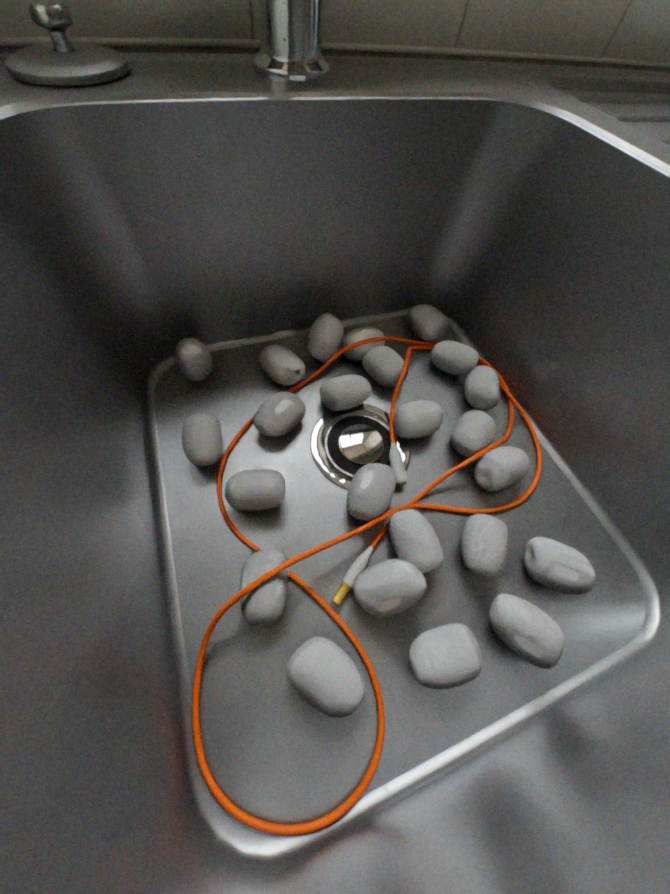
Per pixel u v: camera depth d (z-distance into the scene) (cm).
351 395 27.6
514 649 19.9
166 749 15.6
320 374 32.1
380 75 23.4
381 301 35.6
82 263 21.5
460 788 15.9
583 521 26.2
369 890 12.4
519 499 26.4
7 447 11.7
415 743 18.4
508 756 16.9
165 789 14.5
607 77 30.1
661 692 17.0
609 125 21.8
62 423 15.6
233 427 28.2
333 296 32.9
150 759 14.2
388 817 15.8
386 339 31.7
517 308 29.7
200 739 17.6
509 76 26.6
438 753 18.2
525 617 19.4
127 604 16.3
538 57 32.6
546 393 28.9
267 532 23.9
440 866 12.4
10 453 11.8
